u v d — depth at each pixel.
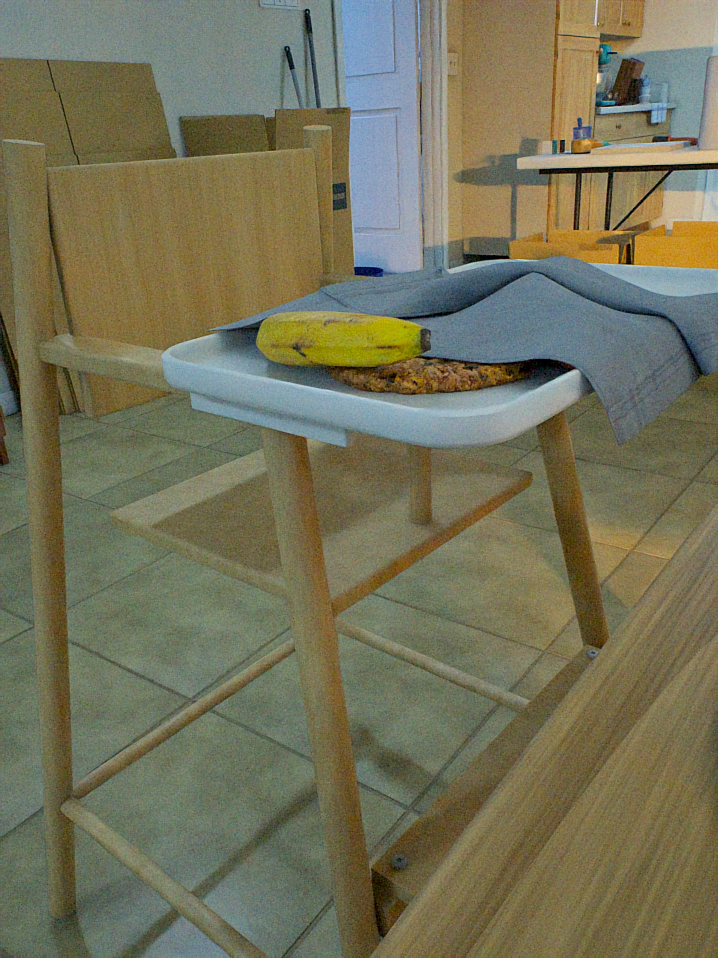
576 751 0.203
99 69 3.060
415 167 5.068
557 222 5.102
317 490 0.845
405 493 0.826
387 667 1.491
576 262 0.707
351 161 5.348
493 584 1.737
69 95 2.963
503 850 0.177
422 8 4.748
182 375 0.550
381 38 4.926
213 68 3.493
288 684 1.461
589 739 0.207
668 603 0.261
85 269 0.735
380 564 0.694
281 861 1.111
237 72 3.602
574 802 0.188
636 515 1.999
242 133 3.204
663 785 0.192
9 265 2.808
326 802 0.626
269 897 1.061
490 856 0.176
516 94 4.872
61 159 2.934
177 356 0.592
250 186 0.856
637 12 6.133
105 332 0.763
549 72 4.722
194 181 0.803
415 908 0.166
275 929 1.020
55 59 2.931
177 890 0.840
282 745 1.321
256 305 0.897
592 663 0.236
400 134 5.066
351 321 0.498
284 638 1.595
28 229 0.690
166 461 2.509
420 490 0.747
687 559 0.286
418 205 5.144
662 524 1.948
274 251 0.900
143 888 1.086
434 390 0.498
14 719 1.419
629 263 2.957
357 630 1.250
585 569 0.903
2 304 2.797
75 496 2.303
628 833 0.180
